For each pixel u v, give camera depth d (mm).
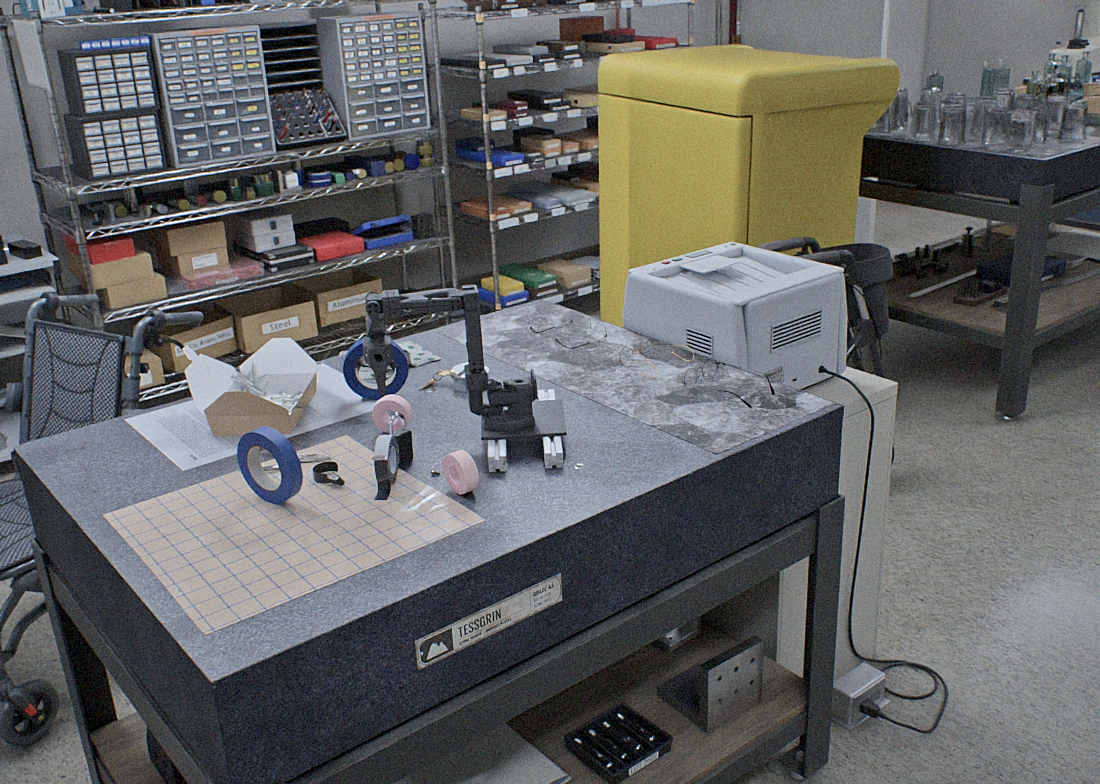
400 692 1534
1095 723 2479
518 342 2416
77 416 2722
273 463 1893
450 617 1555
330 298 4640
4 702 2475
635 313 2448
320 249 4389
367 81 4331
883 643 2783
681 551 1849
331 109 4224
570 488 1770
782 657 2457
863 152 4162
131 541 1660
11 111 4071
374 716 1515
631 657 2412
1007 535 3250
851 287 3257
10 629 2981
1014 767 2360
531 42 5456
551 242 5886
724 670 2149
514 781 2048
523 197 4984
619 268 4132
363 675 1483
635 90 3804
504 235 5674
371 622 1467
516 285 4906
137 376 2639
